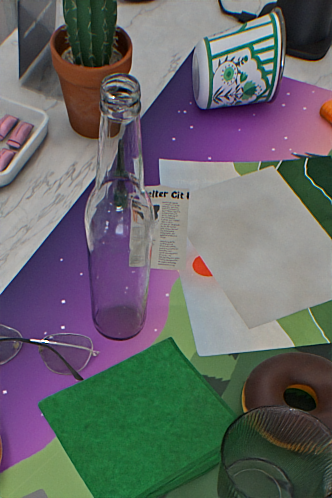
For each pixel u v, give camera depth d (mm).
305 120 641
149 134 624
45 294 519
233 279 533
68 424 446
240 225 565
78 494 428
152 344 497
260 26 584
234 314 515
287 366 444
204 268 539
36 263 535
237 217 570
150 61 681
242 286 530
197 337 501
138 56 685
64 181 589
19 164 578
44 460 440
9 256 539
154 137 622
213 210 573
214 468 442
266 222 568
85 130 610
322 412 427
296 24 676
